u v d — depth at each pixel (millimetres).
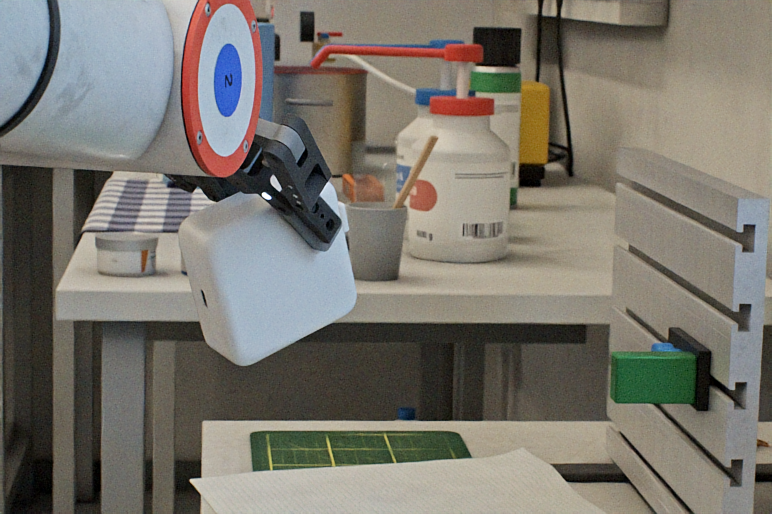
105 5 676
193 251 999
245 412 4349
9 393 4292
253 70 790
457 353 3667
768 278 1989
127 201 2364
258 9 4216
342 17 3052
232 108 770
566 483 1453
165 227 2132
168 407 3497
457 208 1917
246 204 1009
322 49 1986
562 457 1548
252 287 1008
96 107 678
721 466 1238
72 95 656
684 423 1288
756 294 1172
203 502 1391
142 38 701
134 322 1754
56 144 683
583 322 1763
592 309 1762
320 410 4365
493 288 1774
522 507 1393
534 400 3402
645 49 2562
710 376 1227
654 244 1380
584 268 1911
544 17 3340
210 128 749
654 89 2508
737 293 1171
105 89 677
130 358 1758
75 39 646
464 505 1389
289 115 935
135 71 695
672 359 1220
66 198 3552
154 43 711
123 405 1764
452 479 1461
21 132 650
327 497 1402
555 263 1941
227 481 1445
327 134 2702
